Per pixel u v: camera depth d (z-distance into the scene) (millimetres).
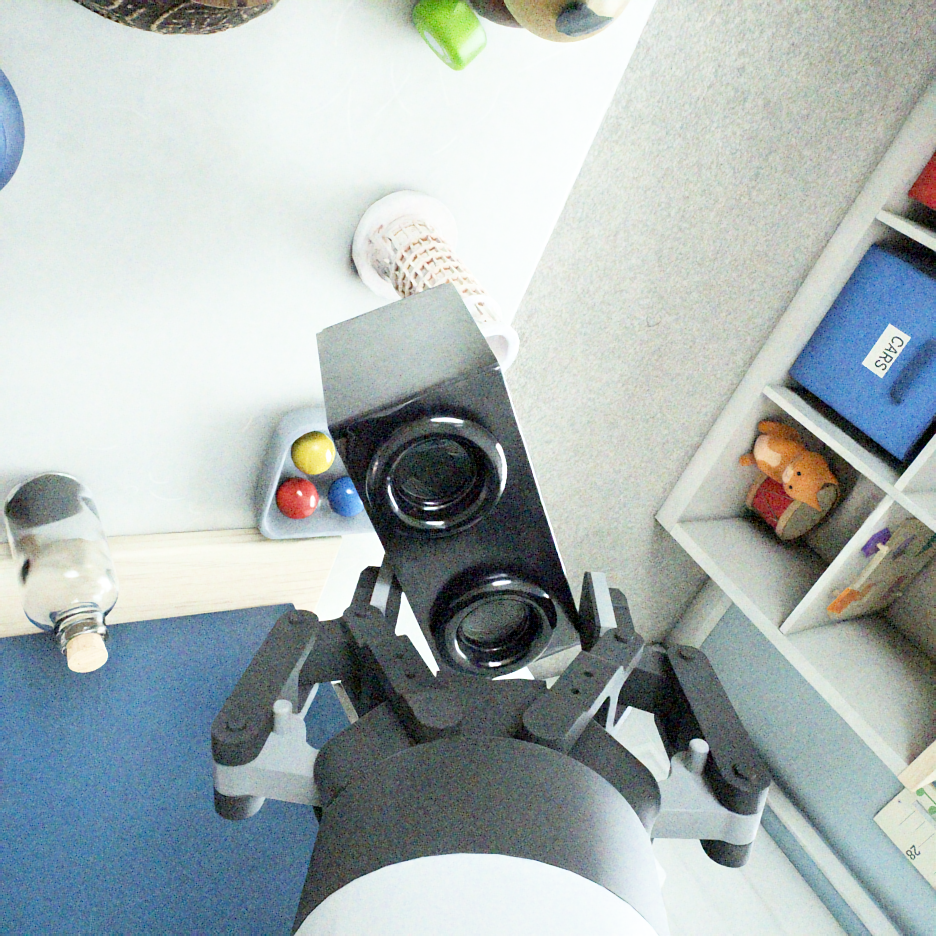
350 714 1672
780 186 1304
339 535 506
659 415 1542
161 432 411
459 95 376
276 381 426
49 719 396
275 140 348
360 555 549
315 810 202
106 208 331
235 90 327
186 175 339
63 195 320
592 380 1379
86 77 299
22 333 346
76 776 379
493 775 159
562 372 1328
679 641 2200
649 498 1717
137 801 380
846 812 1851
